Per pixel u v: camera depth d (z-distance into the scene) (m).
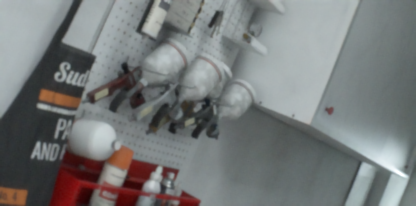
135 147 1.448
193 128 1.682
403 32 2.314
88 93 1.168
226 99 1.611
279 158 2.403
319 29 1.718
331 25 1.706
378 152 2.553
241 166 2.096
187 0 1.360
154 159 1.542
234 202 2.133
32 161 1.015
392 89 2.425
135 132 1.431
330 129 1.802
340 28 1.689
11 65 1.029
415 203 5.711
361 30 1.811
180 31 1.382
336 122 1.856
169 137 1.580
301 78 1.687
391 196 5.176
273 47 1.765
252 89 1.668
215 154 1.891
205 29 1.591
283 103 1.684
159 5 1.190
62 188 1.123
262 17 1.821
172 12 1.331
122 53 1.307
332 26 1.703
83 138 1.145
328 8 1.730
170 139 1.587
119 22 1.264
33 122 1.011
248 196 2.233
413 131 3.356
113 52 1.274
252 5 1.787
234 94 1.629
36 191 1.034
